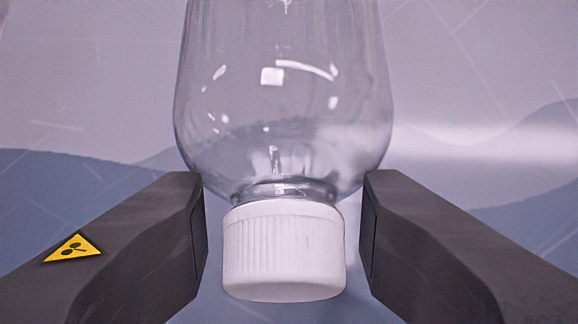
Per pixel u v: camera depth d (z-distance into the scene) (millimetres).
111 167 337
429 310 88
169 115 345
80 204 330
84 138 347
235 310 297
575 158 306
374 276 103
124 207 95
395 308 99
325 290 98
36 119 356
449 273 79
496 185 306
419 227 87
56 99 360
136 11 378
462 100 326
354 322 288
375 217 99
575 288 68
